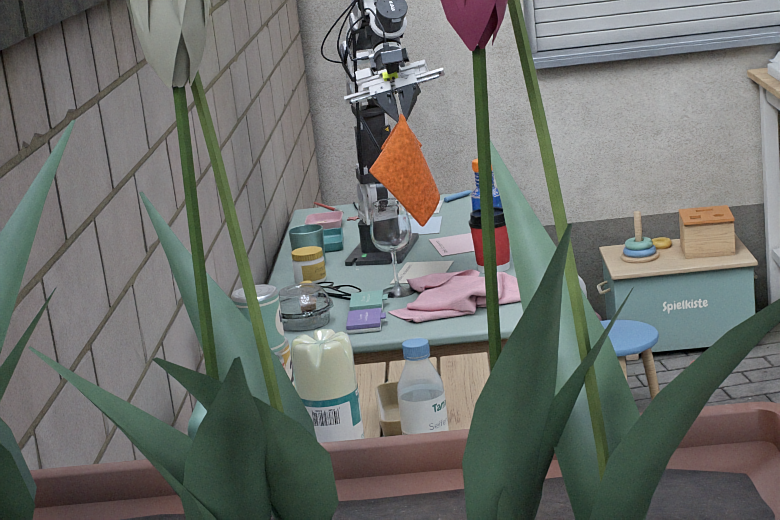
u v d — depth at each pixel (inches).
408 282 114.31
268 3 145.93
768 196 176.56
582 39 178.00
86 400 63.73
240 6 125.47
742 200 180.29
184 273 25.17
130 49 79.81
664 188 180.11
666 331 170.85
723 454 27.22
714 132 177.95
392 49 110.28
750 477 26.47
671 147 178.62
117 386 69.42
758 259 182.39
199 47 21.91
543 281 18.99
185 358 86.23
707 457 27.20
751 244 181.86
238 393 20.79
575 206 181.06
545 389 21.22
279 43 152.09
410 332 104.12
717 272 168.63
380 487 27.56
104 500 28.12
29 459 54.92
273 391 24.15
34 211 25.01
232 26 119.59
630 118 177.73
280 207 138.93
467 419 89.28
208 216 99.06
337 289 113.79
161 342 80.67
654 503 25.75
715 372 20.34
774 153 175.03
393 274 118.83
